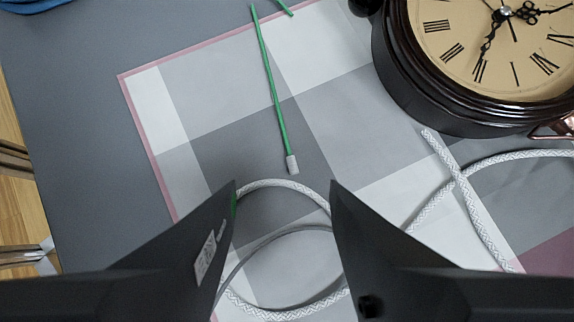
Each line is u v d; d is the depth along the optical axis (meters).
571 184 0.185
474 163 0.185
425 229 0.177
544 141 0.191
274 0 0.214
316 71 0.200
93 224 0.176
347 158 0.186
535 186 0.184
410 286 0.064
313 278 0.170
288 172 0.184
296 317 0.161
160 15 0.209
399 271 0.068
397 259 0.074
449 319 0.051
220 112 0.192
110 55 0.201
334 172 0.184
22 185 0.975
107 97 0.194
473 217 0.175
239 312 0.165
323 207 0.176
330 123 0.192
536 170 0.187
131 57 0.201
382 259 0.076
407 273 0.065
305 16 0.210
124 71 0.199
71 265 0.171
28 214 0.955
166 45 0.204
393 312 0.073
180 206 0.178
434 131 0.192
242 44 0.204
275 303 0.167
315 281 0.170
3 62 0.199
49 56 0.200
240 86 0.197
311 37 0.206
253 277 0.169
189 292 0.081
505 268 0.170
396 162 0.186
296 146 0.188
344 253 0.106
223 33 0.207
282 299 0.167
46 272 0.787
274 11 0.211
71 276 0.057
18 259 0.720
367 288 0.088
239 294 0.167
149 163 0.185
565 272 0.173
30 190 0.972
